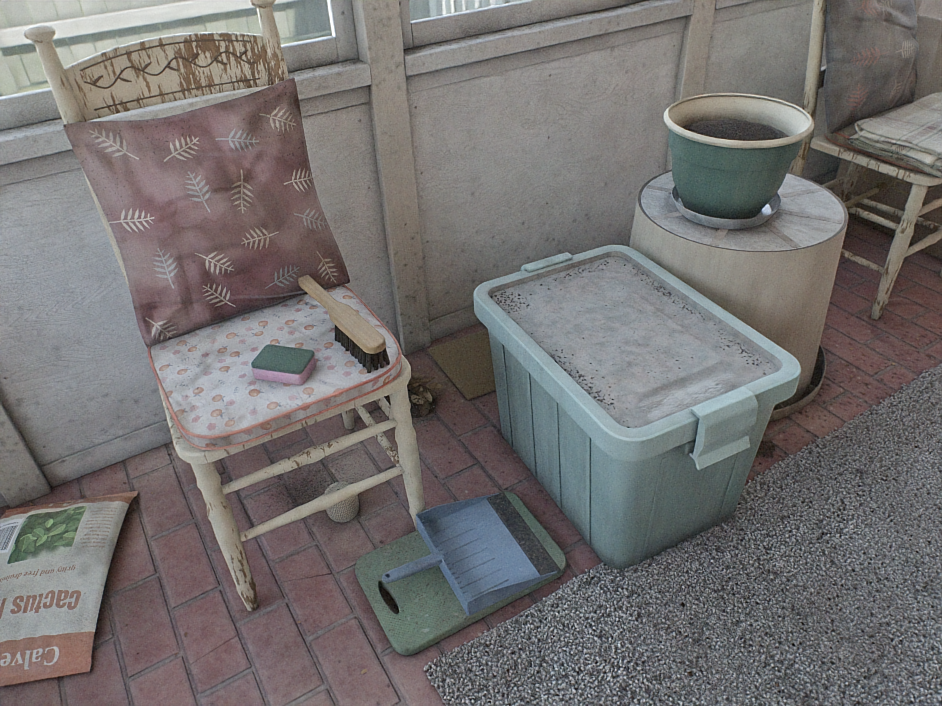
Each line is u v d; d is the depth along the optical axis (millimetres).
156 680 1359
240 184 1306
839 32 1962
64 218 1475
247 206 1307
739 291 1655
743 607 1423
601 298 1583
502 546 1530
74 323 1593
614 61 2011
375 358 1265
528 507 1654
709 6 2058
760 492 1653
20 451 1652
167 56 1292
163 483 1759
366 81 1632
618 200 2302
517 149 1989
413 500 1538
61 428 1702
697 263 1661
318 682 1343
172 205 1266
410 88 1722
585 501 1477
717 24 2143
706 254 1638
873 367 1999
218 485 1262
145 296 1327
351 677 1347
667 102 2197
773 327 1706
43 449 1705
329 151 1703
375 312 2017
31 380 1607
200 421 1187
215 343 1360
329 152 1704
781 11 2256
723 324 1478
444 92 1783
